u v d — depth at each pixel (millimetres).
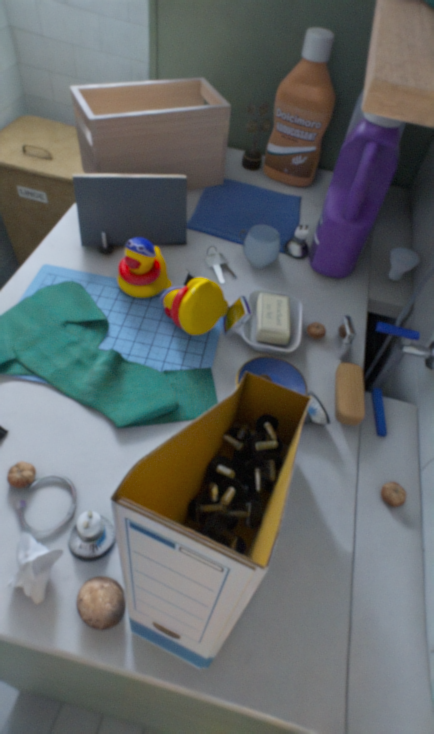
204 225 884
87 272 762
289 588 498
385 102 331
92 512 478
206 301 665
